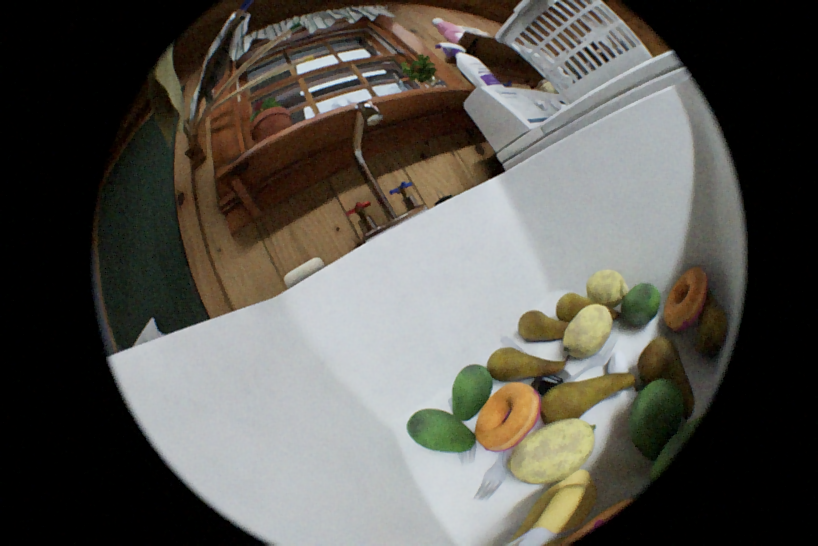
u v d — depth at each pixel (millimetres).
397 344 343
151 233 236
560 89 331
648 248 199
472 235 411
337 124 369
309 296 311
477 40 489
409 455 223
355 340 323
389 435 262
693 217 96
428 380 349
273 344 185
